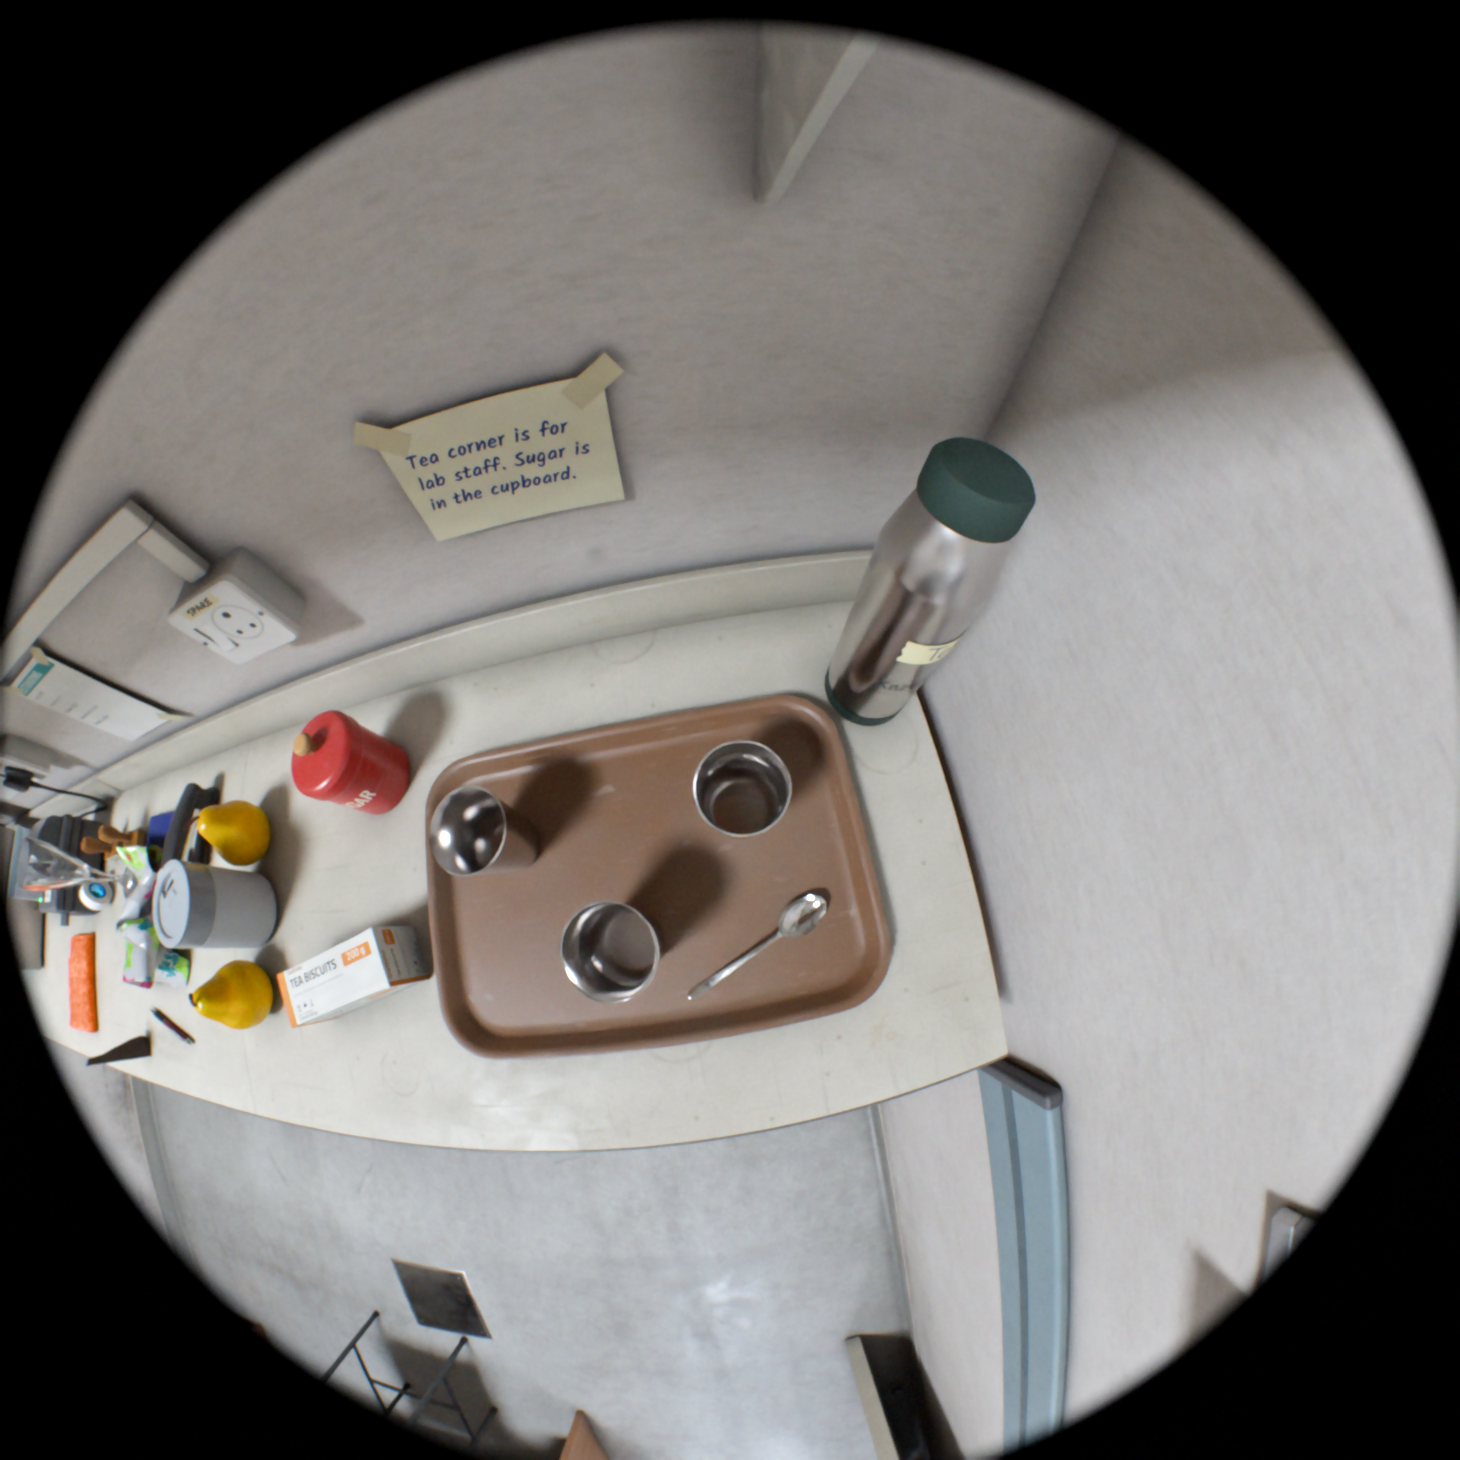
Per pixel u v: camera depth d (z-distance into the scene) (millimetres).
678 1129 310
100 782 340
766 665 438
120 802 386
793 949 355
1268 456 95
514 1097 314
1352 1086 68
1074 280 142
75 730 248
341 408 165
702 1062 329
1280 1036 115
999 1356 301
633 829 386
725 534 363
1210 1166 134
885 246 148
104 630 185
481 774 398
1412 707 61
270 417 146
